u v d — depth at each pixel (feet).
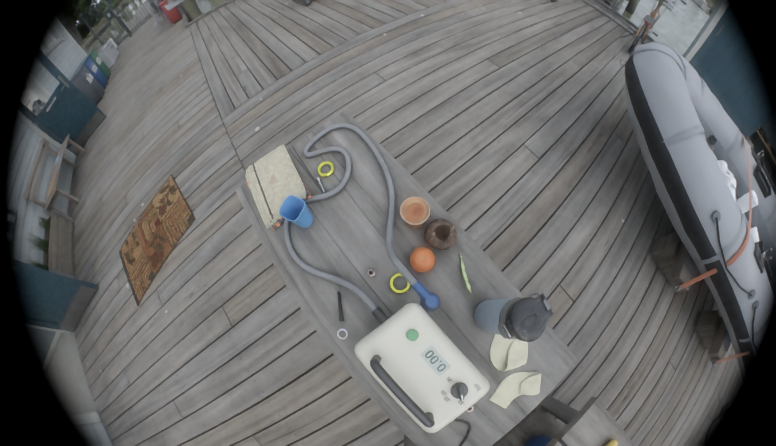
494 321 1.421
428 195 2.383
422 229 2.266
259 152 5.212
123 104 7.347
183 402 3.161
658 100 2.502
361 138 2.669
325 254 2.227
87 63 6.865
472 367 1.416
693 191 2.202
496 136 5.014
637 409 2.589
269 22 7.739
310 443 3.020
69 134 5.384
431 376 1.391
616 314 3.475
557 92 5.490
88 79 6.996
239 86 6.237
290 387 3.435
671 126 2.376
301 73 6.138
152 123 6.248
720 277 1.890
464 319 1.956
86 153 6.551
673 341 2.973
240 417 3.156
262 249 4.377
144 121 6.397
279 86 6.013
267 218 2.306
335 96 5.671
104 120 7.261
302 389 3.425
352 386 3.444
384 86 5.695
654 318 3.283
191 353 3.604
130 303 3.963
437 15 6.991
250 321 3.880
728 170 2.456
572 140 4.912
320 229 2.317
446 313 1.985
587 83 5.731
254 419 3.160
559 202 4.394
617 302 3.557
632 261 3.804
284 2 8.445
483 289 2.037
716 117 2.603
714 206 1.922
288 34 7.120
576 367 3.242
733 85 3.389
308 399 3.356
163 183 5.170
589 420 1.346
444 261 2.149
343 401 3.344
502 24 6.756
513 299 1.352
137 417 2.778
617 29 7.248
